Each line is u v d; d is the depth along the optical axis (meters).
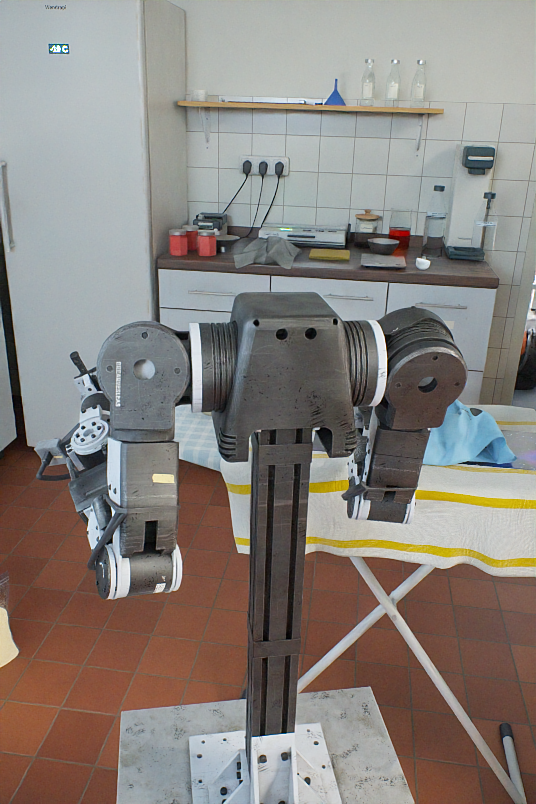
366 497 0.879
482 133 2.900
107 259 2.680
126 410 0.704
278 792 0.982
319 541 1.170
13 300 2.802
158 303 2.827
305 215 3.130
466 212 2.873
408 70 2.851
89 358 2.851
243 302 0.748
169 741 1.136
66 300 2.769
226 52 2.923
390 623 2.116
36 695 1.818
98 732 1.715
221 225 2.981
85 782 1.587
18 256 2.727
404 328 0.765
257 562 0.834
